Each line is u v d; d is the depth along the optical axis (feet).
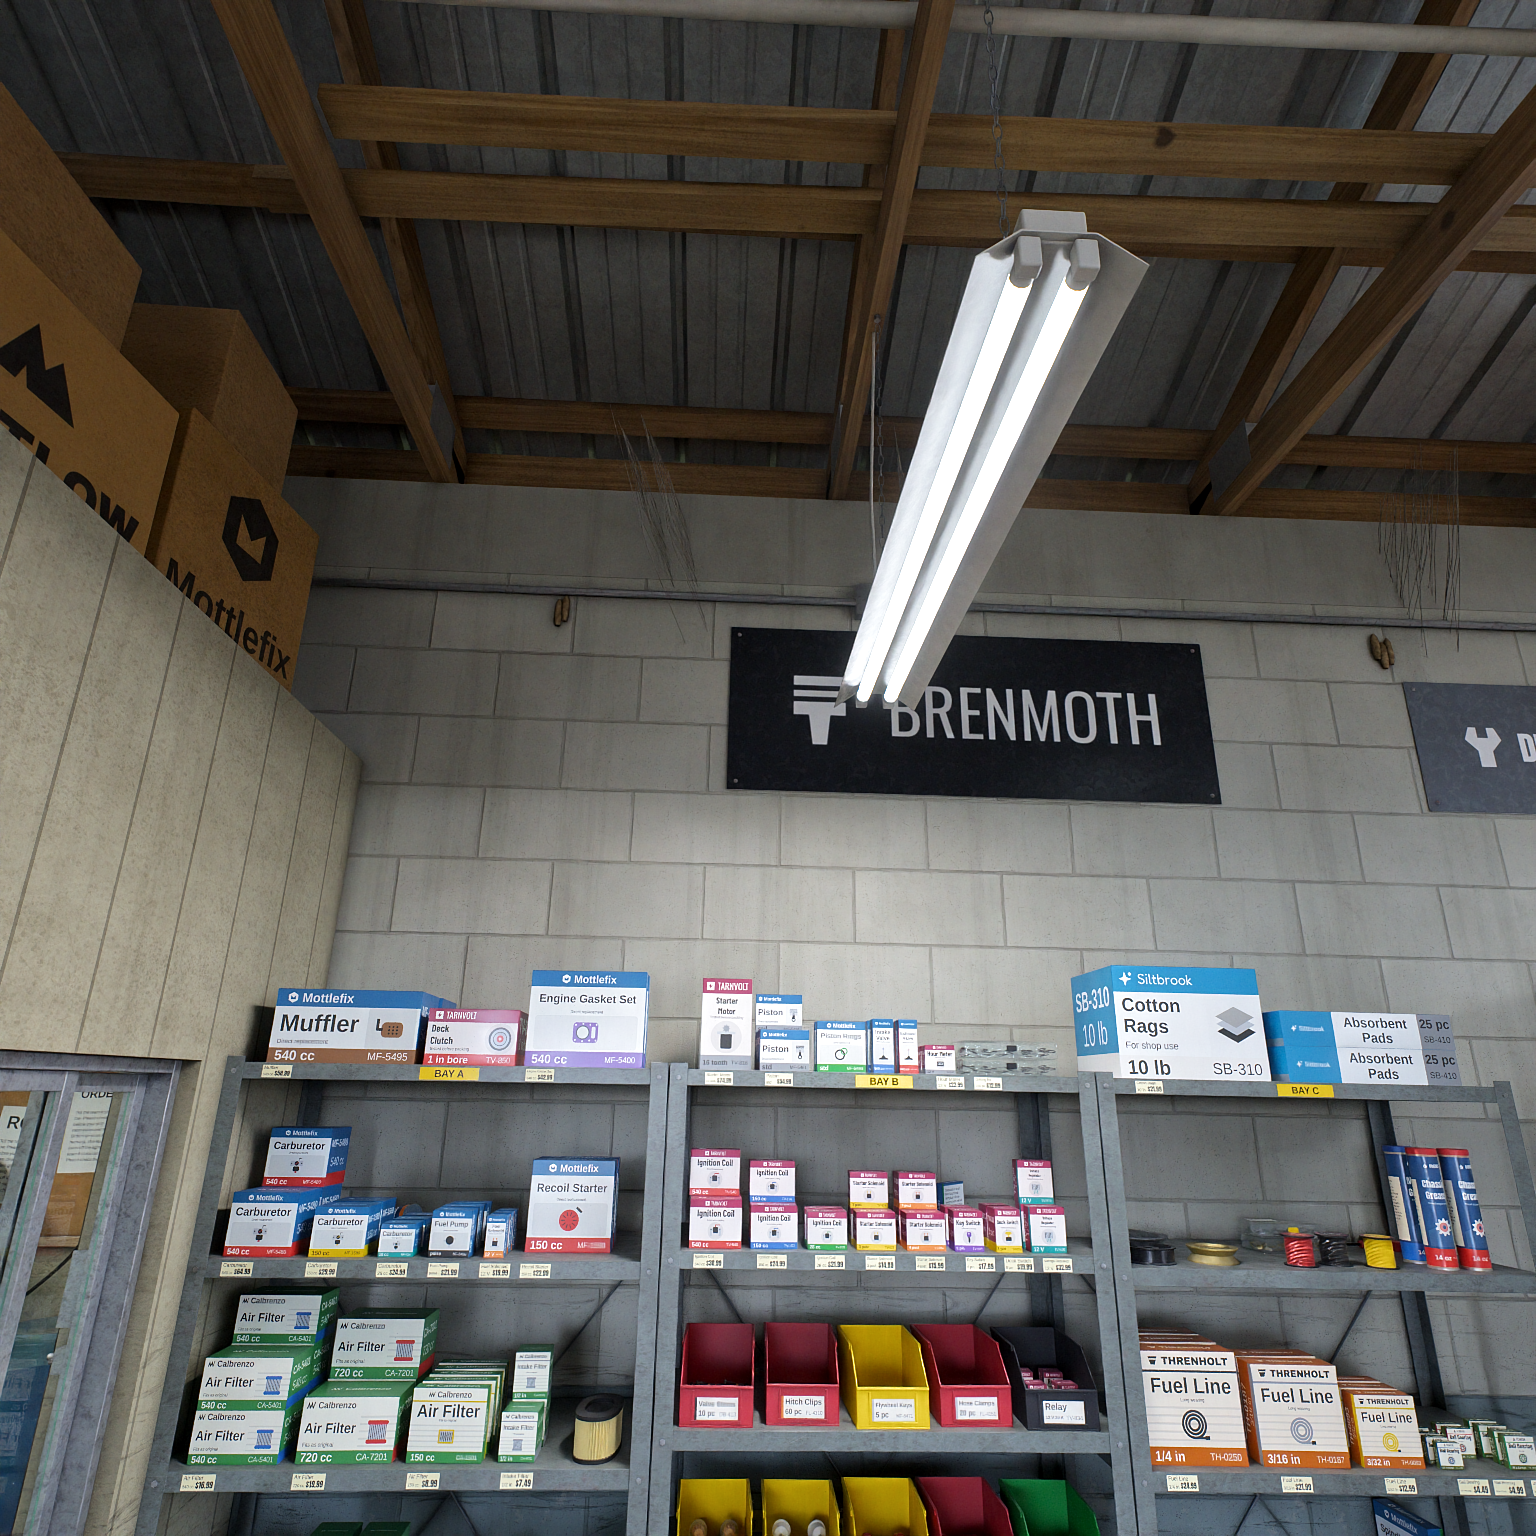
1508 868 8.922
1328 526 10.017
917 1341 6.468
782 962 8.325
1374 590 9.797
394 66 7.694
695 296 9.139
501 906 8.362
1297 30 5.950
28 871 4.581
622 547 9.539
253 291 9.213
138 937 5.455
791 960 8.334
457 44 7.587
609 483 10.391
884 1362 6.830
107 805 5.144
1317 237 7.326
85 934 5.003
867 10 5.868
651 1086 6.556
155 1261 5.800
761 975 8.281
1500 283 9.070
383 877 8.393
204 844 6.110
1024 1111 7.987
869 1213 6.479
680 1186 6.367
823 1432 5.974
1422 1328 7.611
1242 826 8.927
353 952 8.179
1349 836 8.947
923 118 5.995
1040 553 9.749
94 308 5.864
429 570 9.362
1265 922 8.647
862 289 8.495
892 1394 6.091
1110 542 9.830
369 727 8.823
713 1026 6.801
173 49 7.618
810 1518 6.515
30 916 4.604
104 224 5.944
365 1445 5.925
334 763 8.091
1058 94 7.838
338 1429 5.942
